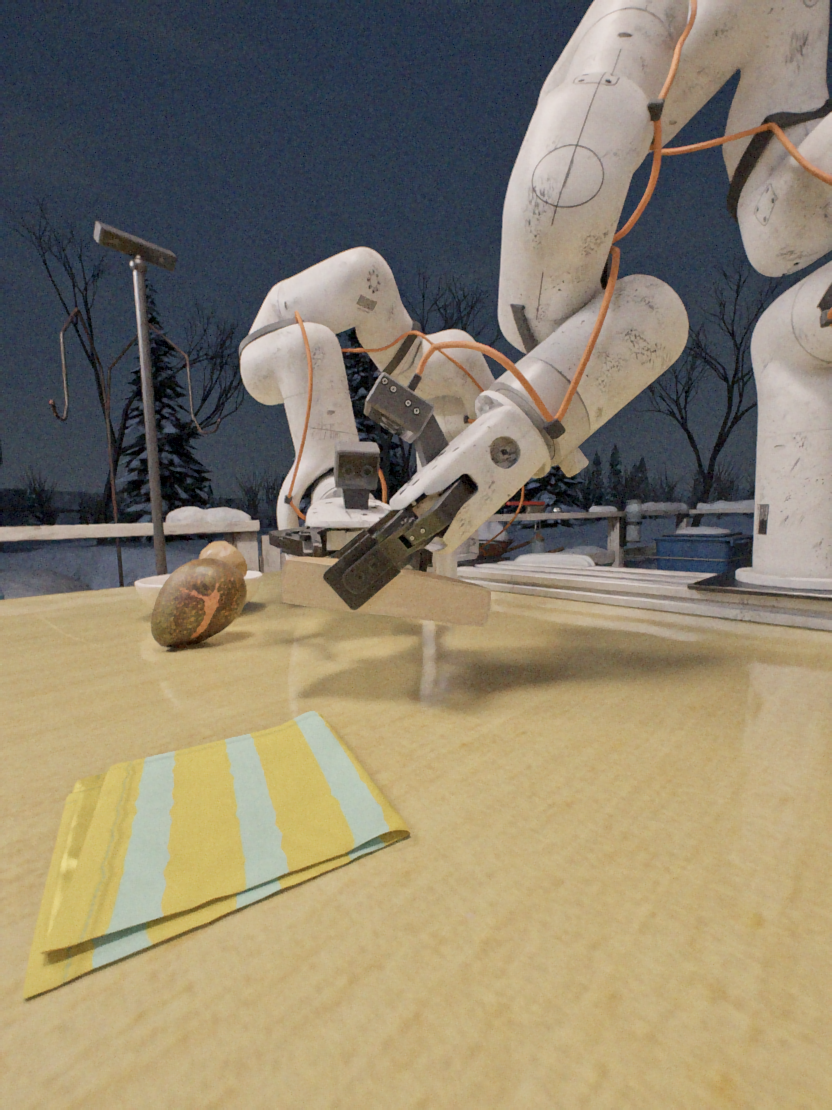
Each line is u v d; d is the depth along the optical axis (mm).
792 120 433
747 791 197
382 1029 109
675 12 375
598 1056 103
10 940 135
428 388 761
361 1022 111
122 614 621
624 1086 97
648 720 267
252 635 489
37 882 157
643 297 318
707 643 416
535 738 249
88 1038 109
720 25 422
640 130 299
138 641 476
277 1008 115
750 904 141
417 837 174
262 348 591
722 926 134
